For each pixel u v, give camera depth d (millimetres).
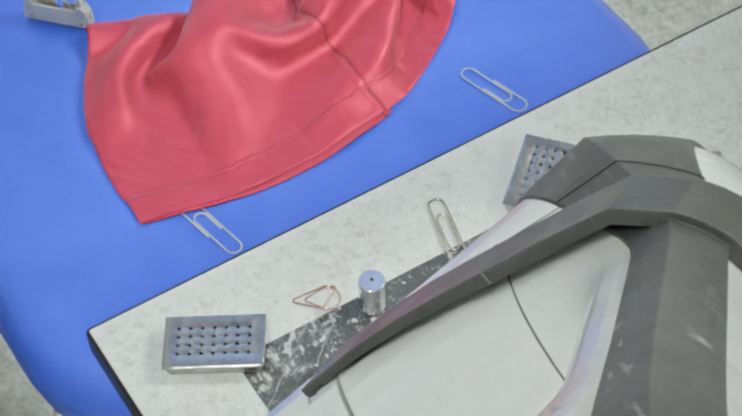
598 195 395
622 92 946
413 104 1031
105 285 953
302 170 999
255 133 1010
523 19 1075
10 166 1010
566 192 414
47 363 936
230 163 999
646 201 379
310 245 884
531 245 390
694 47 966
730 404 292
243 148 1003
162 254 965
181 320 842
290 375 833
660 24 2102
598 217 380
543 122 933
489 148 922
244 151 1003
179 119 1022
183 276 955
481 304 411
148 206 982
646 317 312
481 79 1043
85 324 939
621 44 1064
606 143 420
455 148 923
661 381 279
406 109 1029
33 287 957
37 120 1031
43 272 962
